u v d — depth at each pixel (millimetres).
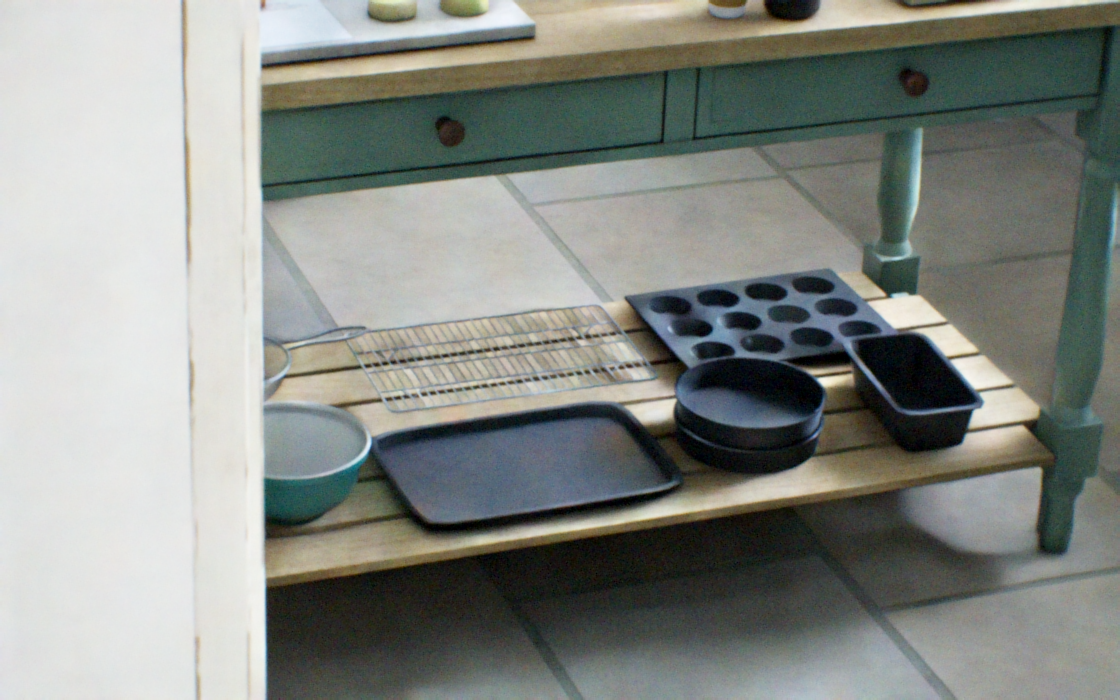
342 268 5030
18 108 1329
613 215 5274
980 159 5572
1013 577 4197
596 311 4526
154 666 1487
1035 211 5363
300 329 4817
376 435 4099
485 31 3576
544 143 3663
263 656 1542
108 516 1439
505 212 5266
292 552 3847
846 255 5159
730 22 3687
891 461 4133
